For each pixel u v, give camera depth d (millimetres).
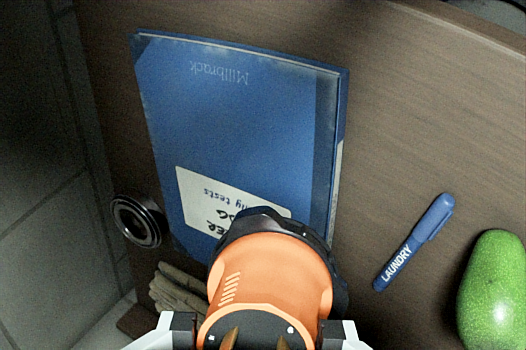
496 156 260
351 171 366
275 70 323
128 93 479
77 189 660
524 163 248
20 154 544
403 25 241
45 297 744
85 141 615
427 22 229
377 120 312
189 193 520
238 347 200
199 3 332
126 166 591
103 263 816
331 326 187
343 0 255
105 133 565
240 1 308
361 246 420
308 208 413
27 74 479
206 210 522
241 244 223
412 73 263
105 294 876
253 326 192
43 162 581
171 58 382
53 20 456
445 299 386
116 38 423
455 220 323
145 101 449
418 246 356
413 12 230
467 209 308
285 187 413
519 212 275
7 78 463
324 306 227
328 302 226
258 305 185
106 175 690
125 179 616
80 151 619
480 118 250
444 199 307
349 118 328
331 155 350
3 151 521
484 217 301
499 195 279
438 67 246
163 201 596
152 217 605
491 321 281
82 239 735
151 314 880
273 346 194
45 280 721
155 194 596
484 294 284
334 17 270
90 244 758
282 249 213
